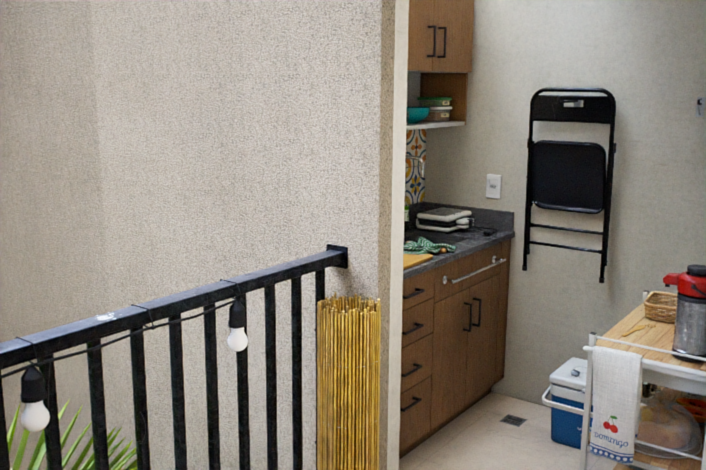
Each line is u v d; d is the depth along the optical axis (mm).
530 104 3524
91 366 1370
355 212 1899
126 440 2681
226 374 2297
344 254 1937
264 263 2122
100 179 2668
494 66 3687
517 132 3671
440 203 3987
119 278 2548
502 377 3915
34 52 2786
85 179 2723
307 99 1933
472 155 3837
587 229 3539
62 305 2952
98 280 2777
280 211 2053
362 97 1829
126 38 2323
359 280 1927
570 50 3451
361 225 1894
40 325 3076
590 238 3538
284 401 2164
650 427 2437
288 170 2011
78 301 2879
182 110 2223
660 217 3332
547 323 3739
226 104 2110
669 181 3285
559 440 3419
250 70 2035
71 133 2728
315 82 1908
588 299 3592
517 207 3735
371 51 1792
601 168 3403
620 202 3427
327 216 1956
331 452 1854
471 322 3431
